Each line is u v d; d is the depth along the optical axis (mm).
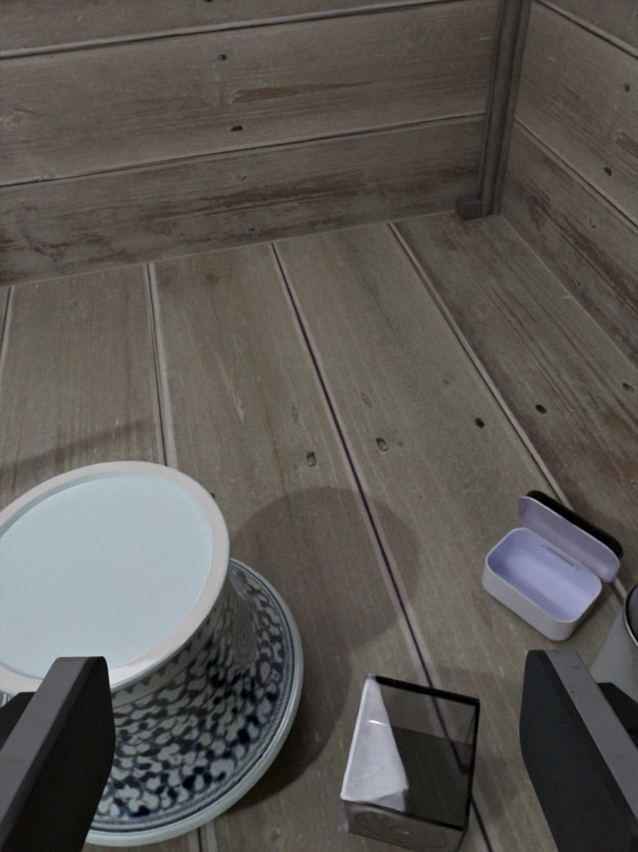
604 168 739
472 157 971
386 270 925
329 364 791
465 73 884
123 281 936
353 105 878
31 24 734
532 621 538
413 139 931
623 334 767
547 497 532
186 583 364
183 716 385
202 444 709
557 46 779
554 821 98
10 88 772
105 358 819
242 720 423
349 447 697
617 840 77
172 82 808
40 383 791
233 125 860
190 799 408
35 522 398
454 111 917
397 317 849
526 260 926
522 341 804
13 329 869
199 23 771
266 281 920
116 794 399
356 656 537
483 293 876
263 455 694
